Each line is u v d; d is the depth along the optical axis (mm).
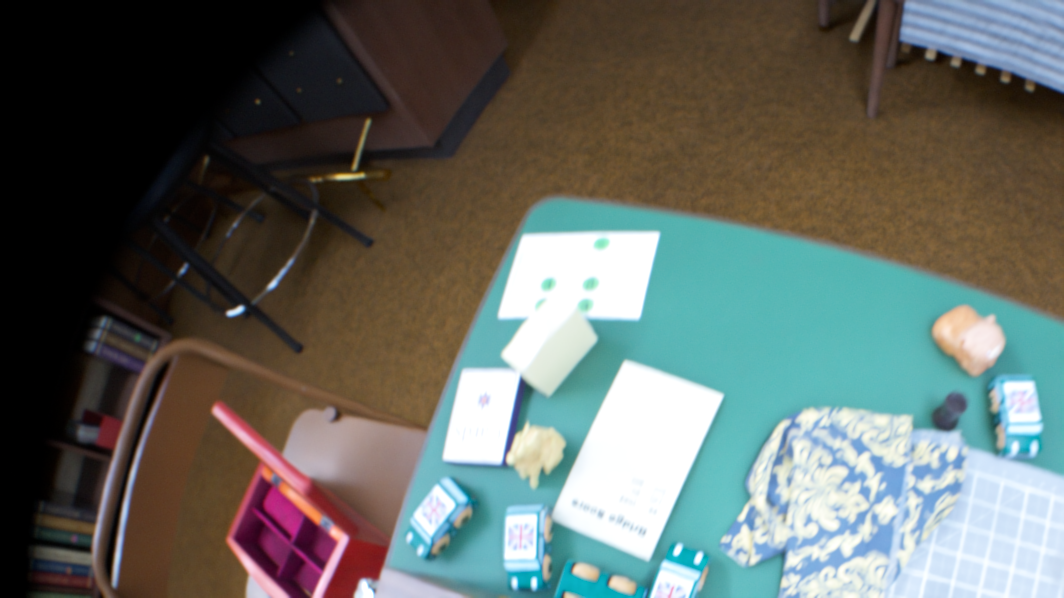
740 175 1361
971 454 604
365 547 757
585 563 603
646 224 620
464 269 1353
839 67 1382
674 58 1386
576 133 1372
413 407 1335
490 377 594
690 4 1401
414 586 477
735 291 616
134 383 1199
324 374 1342
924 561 599
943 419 591
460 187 1367
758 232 619
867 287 616
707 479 606
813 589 590
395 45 918
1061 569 598
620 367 612
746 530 601
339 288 1355
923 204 1356
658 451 602
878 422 600
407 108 1096
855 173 1361
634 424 603
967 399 559
